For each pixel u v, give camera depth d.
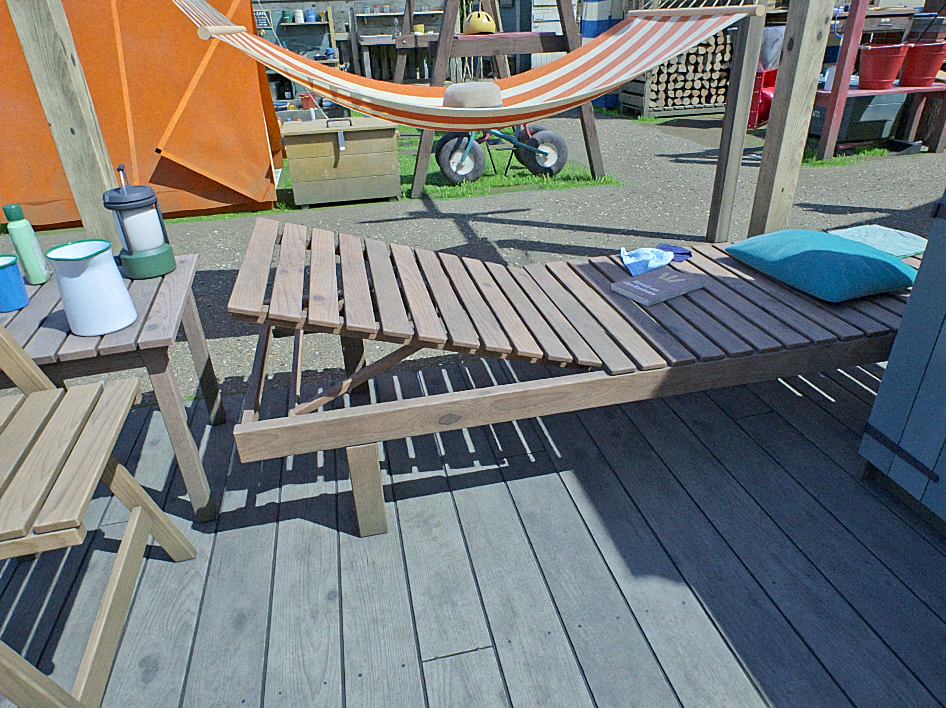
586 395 1.229
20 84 3.357
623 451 1.496
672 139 5.147
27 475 0.789
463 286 1.439
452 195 3.759
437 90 2.231
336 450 1.542
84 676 0.848
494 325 1.266
